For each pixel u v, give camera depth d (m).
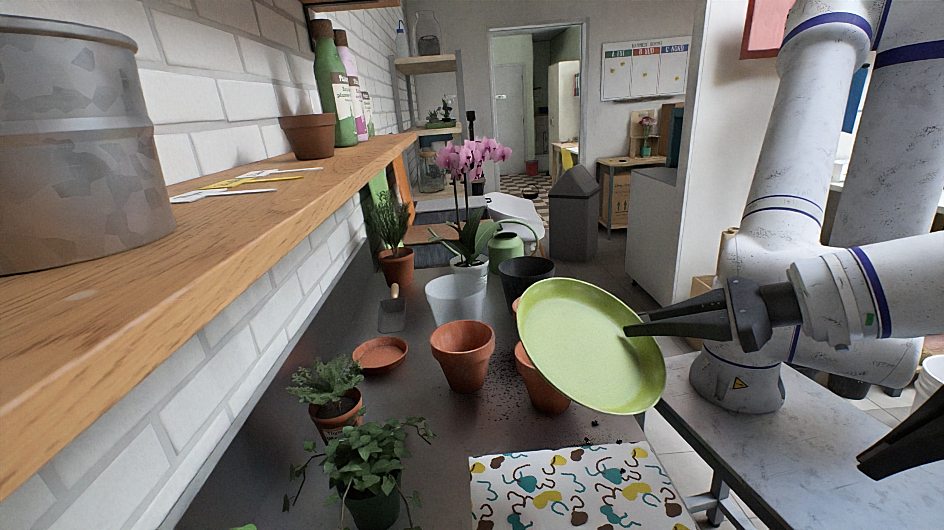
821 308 0.435
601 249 4.077
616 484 0.614
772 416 0.926
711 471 1.640
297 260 0.898
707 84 2.048
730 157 2.185
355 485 0.518
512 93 8.174
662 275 2.660
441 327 0.863
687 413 0.953
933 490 0.740
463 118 2.619
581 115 4.373
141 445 0.450
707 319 0.501
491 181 4.493
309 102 1.063
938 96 0.680
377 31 2.204
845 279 0.427
